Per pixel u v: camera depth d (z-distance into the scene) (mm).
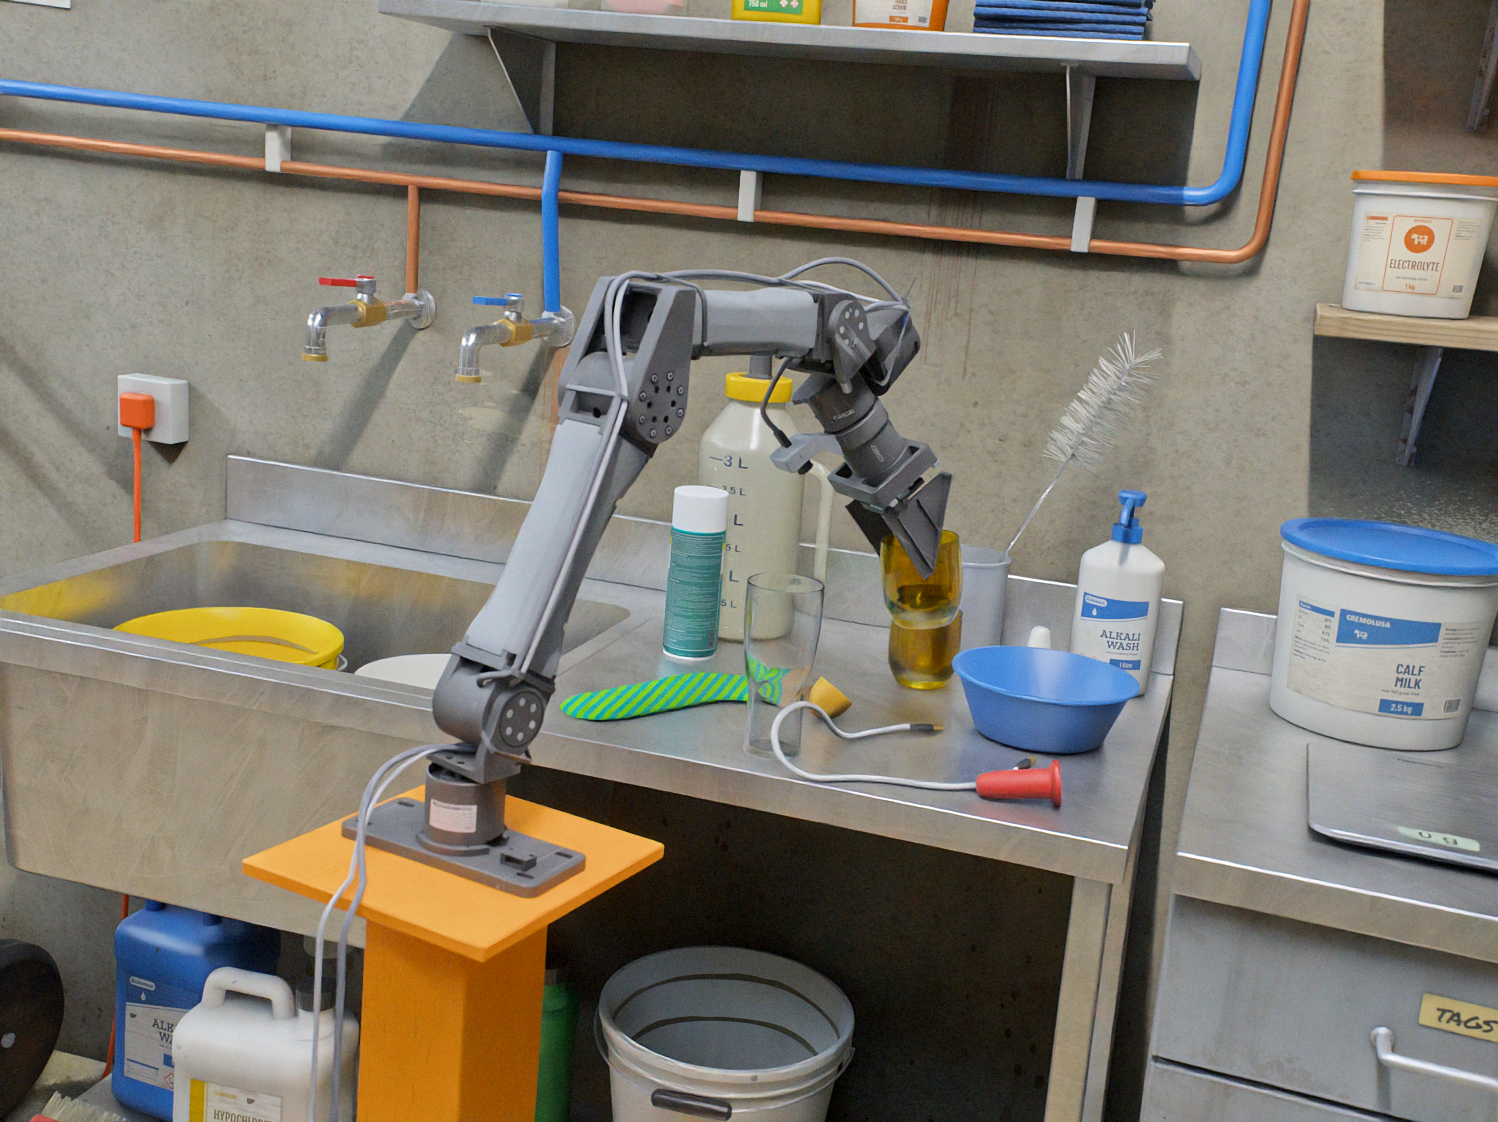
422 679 1972
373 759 1675
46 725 1795
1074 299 1886
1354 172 1656
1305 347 1820
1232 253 1800
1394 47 1740
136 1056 2060
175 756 1751
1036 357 1911
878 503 1500
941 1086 2128
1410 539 1749
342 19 2101
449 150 2091
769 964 2036
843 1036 1859
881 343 1500
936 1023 2113
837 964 2141
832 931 2134
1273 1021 1368
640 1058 1793
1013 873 2042
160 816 1775
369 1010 1268
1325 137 1775
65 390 2341
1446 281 1616
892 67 1900
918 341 1542
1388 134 1756
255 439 2262
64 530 2389
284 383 2231
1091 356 1892
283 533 2232
